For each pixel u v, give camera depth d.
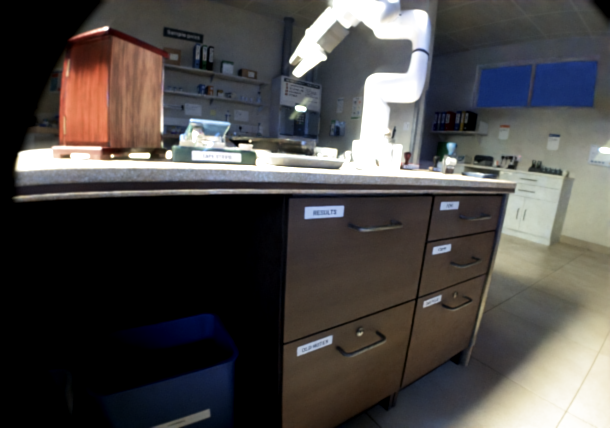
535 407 0.975
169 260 0.942
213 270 1.016
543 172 3.537
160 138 0.467
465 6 3.124
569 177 3.350
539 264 2.677
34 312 0.708
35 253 0.691
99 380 0.562
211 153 0.421
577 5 2.496
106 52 0.331
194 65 3.405
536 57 3.705
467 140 4.701
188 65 3.520
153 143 0.452
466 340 1.142
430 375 1.133
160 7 3.120
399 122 3.356
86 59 0.334
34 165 0.276
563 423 0.893
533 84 3.862
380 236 0.678
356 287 0.672
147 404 0.527
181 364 0.762
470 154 4.683
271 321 0.617
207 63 3.513
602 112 3.171
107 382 0.633
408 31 0.819
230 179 0.415
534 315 1.679
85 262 0.786
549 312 1.726
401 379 0.918
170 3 3.172
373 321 0.742
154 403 0.536
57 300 0.752
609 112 3.106
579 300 1.925
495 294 1.941
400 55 3.248
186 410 0.586
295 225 0.531
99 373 0.581
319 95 4.406
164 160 0.441
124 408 0.499
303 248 0.555
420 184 0.678
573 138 3.483
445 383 1.093
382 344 0.792
